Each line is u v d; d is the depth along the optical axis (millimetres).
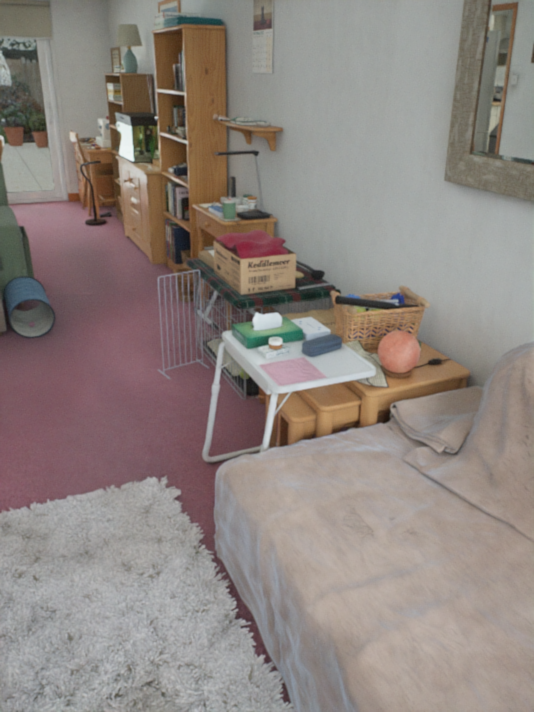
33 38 7099
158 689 1692
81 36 7306
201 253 3558
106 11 7310
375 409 2273
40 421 2997
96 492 2463
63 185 7938
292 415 2319
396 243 2785
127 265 5397
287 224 3776
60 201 7954
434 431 1998
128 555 2143
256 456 1998
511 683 1261
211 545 2229
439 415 2162
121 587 2012
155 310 4397
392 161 2717
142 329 4073
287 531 1675
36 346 3803
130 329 4070
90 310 4381
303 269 3447
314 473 1911
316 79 3197
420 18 2411
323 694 1441
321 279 3280
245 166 4233
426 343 2698
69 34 7250
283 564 1610
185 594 1992
